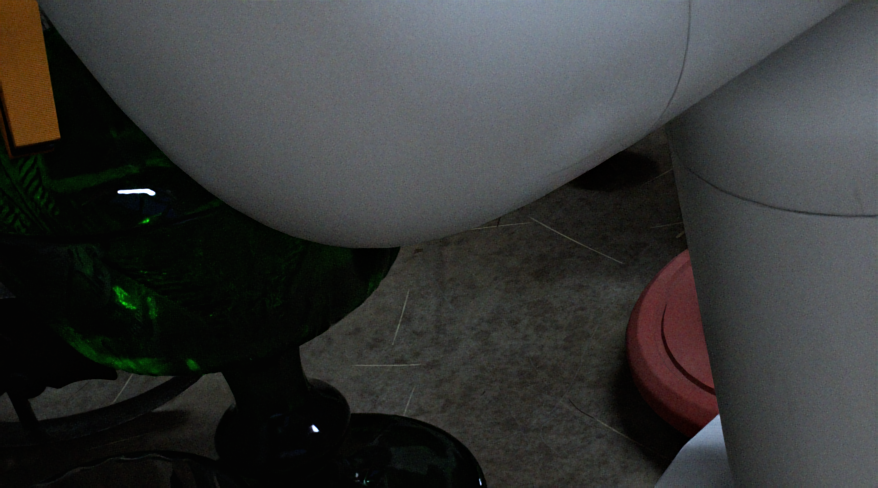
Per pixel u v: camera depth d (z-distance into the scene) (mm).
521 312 630
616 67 251
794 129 318
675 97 266
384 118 240
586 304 626
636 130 267
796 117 318
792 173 321
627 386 587
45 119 458
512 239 665
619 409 579
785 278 334
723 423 380
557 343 612
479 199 256
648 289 588
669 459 557
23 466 620
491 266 655
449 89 239
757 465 369
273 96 240
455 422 591
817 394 345
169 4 238
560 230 663
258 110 242
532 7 239
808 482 358
